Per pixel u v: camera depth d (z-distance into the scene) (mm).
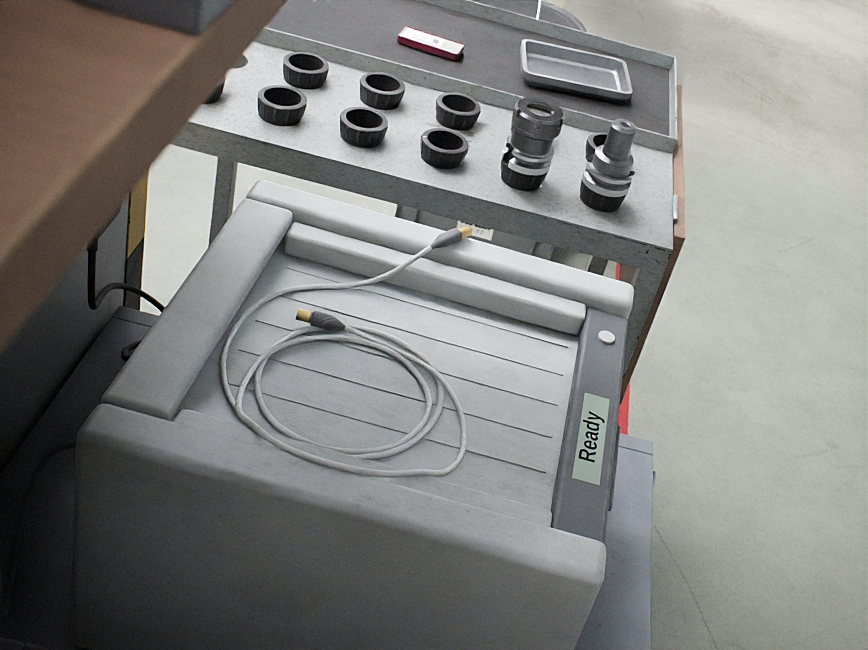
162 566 809
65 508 988
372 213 1048
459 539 757
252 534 778
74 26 244
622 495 1169
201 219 2530
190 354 836
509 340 1001
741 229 3097
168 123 246
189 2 249
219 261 934
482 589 776
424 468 849
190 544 792
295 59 1474
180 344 842
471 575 770
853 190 3468
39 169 199
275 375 892
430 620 801
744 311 2766
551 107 1356
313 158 1332
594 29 4022
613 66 1718
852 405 2558
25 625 889
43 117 213
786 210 3253
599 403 925
